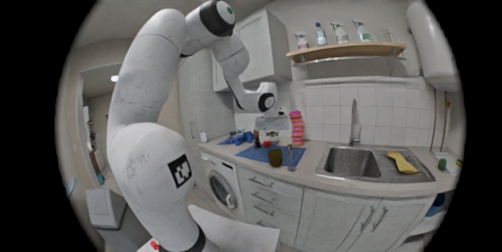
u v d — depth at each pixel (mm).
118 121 102
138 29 679
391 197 248
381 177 336
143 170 65
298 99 1042
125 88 95
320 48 634
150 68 112
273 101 561
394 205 229
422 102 329
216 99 1385
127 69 88
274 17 791
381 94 591
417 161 274
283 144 1002
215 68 1201
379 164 431
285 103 1130
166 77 144
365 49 500
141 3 348
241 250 225
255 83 1088
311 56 779
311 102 973
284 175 562
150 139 80
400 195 207
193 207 394
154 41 108
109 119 91
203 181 1434
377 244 236
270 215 718
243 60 360
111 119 93
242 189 851
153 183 68
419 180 169
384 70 532
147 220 83
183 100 1358
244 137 1130
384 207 261
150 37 102
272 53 773
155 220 89
